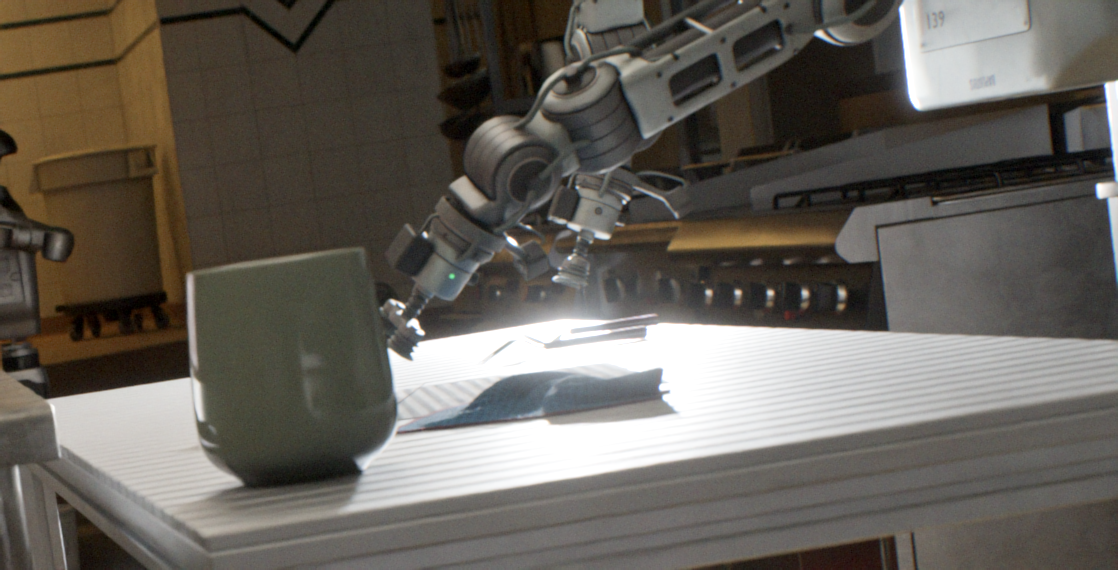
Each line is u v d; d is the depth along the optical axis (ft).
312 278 5.449
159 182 34.186
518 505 4.918
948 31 7.958
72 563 21.816
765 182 17.367
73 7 37.174
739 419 5.550
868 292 12.214
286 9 31.872
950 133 14.967
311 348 5.441
